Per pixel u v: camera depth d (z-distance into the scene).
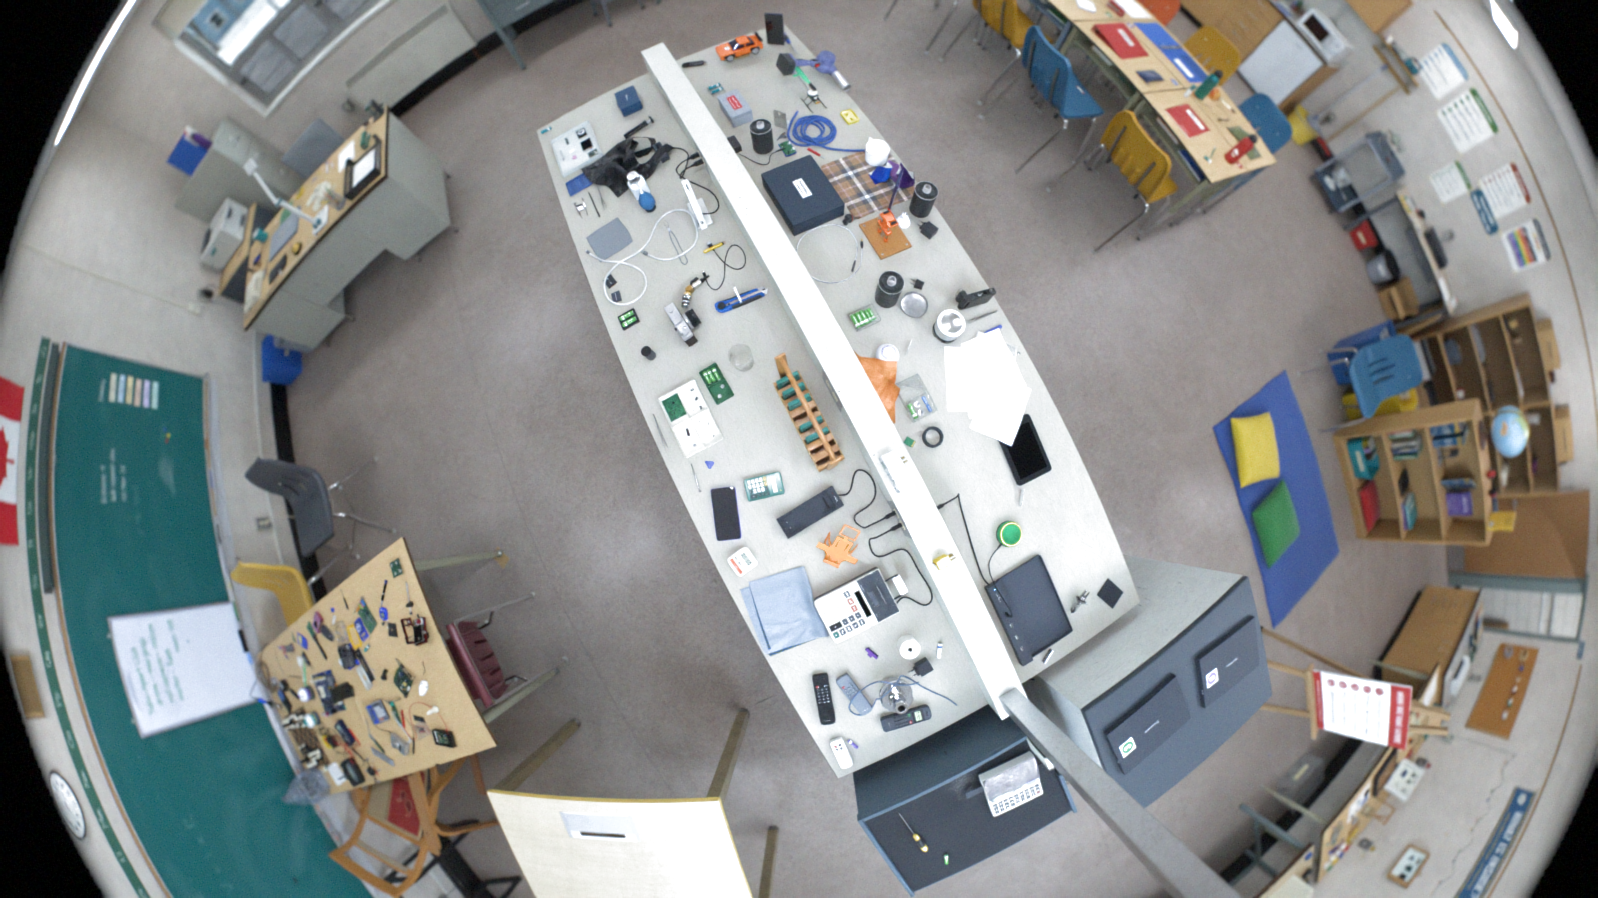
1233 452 2.129
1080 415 2.147
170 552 0.931
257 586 1.457
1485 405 1.409
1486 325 1.236
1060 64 1.518
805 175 1.367
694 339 1.356
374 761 1.288
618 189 1.431
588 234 1.421
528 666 2.044
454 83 2.346
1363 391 1.721
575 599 2.074
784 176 1.366
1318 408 2.163
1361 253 2.285
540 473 2.119
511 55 2.355
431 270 2.209
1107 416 2.147
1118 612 1.330
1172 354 2.176
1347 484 2.103
